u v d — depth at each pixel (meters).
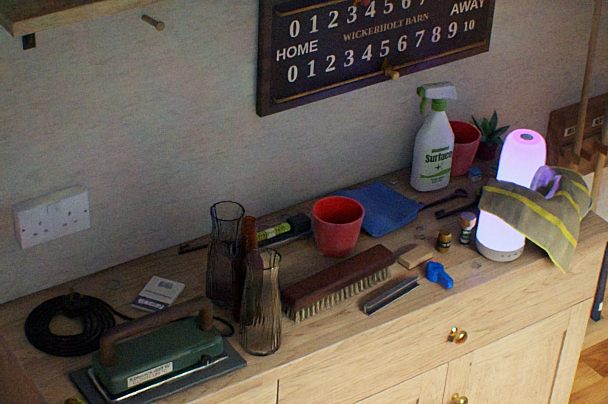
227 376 2.273
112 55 2.276
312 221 2.685
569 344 2.868
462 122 2.862
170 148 2.466
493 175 2.855
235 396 2.273
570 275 2.715
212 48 2.394
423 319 2.494
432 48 2.695
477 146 2.816
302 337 2.368
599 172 3.154
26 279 2.435
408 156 2.864
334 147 2.717
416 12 2.613
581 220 2.713
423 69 2.714
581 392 3.537
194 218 2.598
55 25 1.977
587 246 2.665
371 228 2.625
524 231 2.504
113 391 2.177
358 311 2.437
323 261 2.568
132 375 2.180
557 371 2.902
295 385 2.377
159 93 2.380
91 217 2.446
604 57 3.082
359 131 2.734
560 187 2.561
